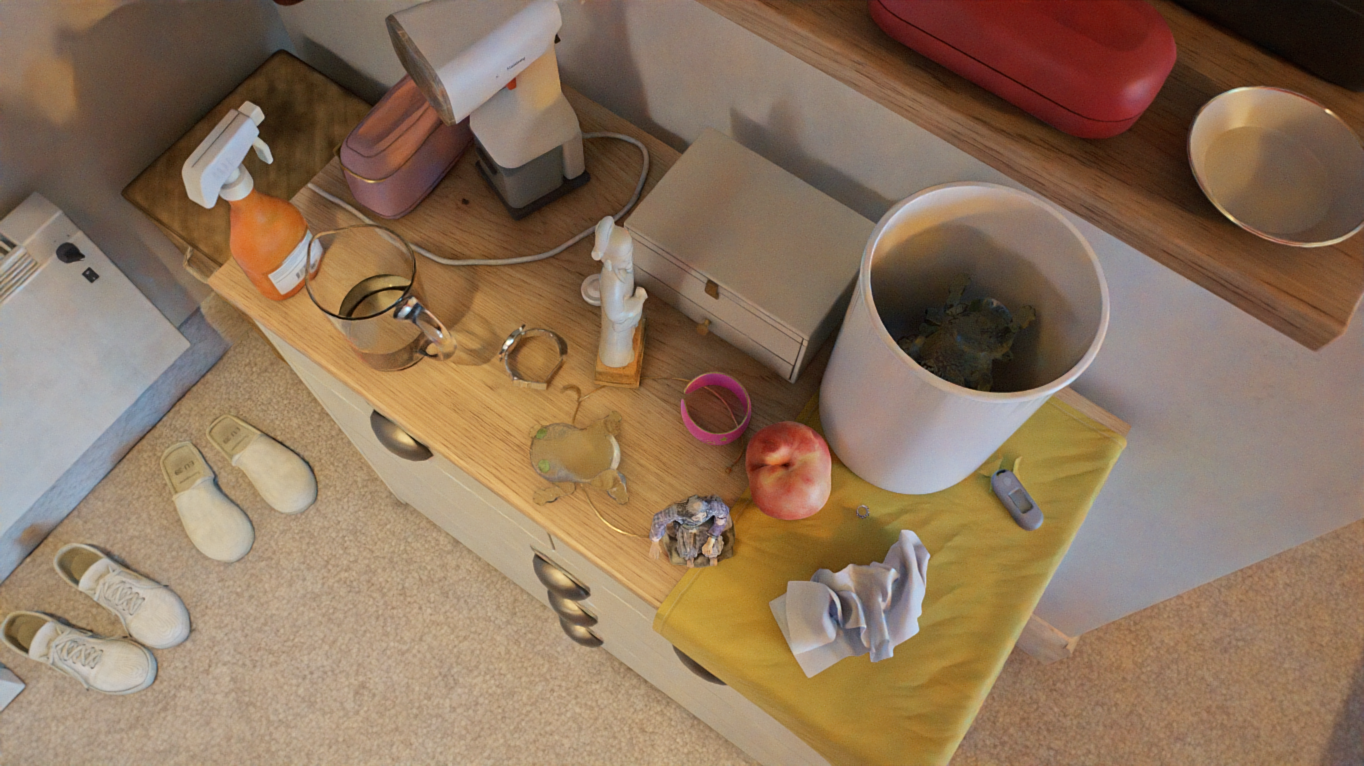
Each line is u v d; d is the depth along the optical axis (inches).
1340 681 70.10
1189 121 21.37
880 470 37.85
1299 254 20.13
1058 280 33.79
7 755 65.69
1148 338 37.81
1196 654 70.60
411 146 41.47
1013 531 39.20
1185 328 36.16
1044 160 20.85
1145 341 38.05
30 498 63.84
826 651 37.15
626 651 60.39
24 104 52.04
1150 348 38.19
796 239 39.10
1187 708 69.12
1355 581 72.99
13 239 52.94
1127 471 45.82
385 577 71.15
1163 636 71.04
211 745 66.37
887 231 32.86
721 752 67.18
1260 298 20.05
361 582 70.96
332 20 59.64
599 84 47.30
